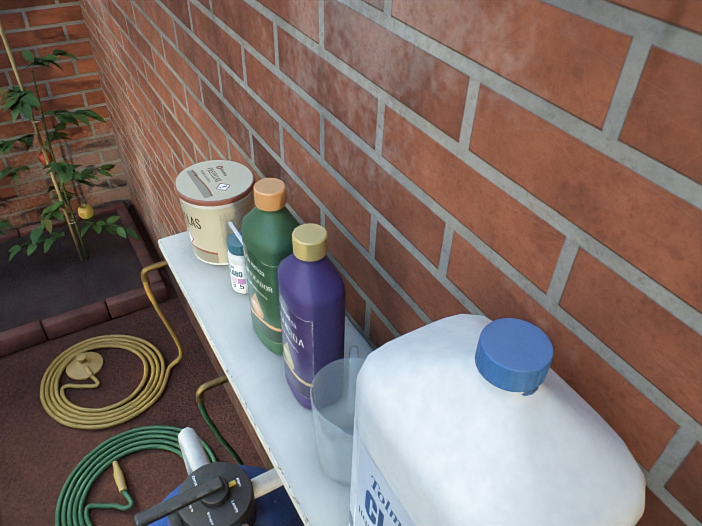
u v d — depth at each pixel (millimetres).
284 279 656
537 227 470
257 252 718
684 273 367
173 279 2586
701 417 390
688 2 314
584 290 447
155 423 2129
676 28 324
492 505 353
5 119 2559
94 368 2291
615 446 384
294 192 927
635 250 394
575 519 352
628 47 353
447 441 381
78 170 2855
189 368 2326
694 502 418
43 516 1858
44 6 2389
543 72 416
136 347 2377
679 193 354
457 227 567
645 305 401
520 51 428
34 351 2369
